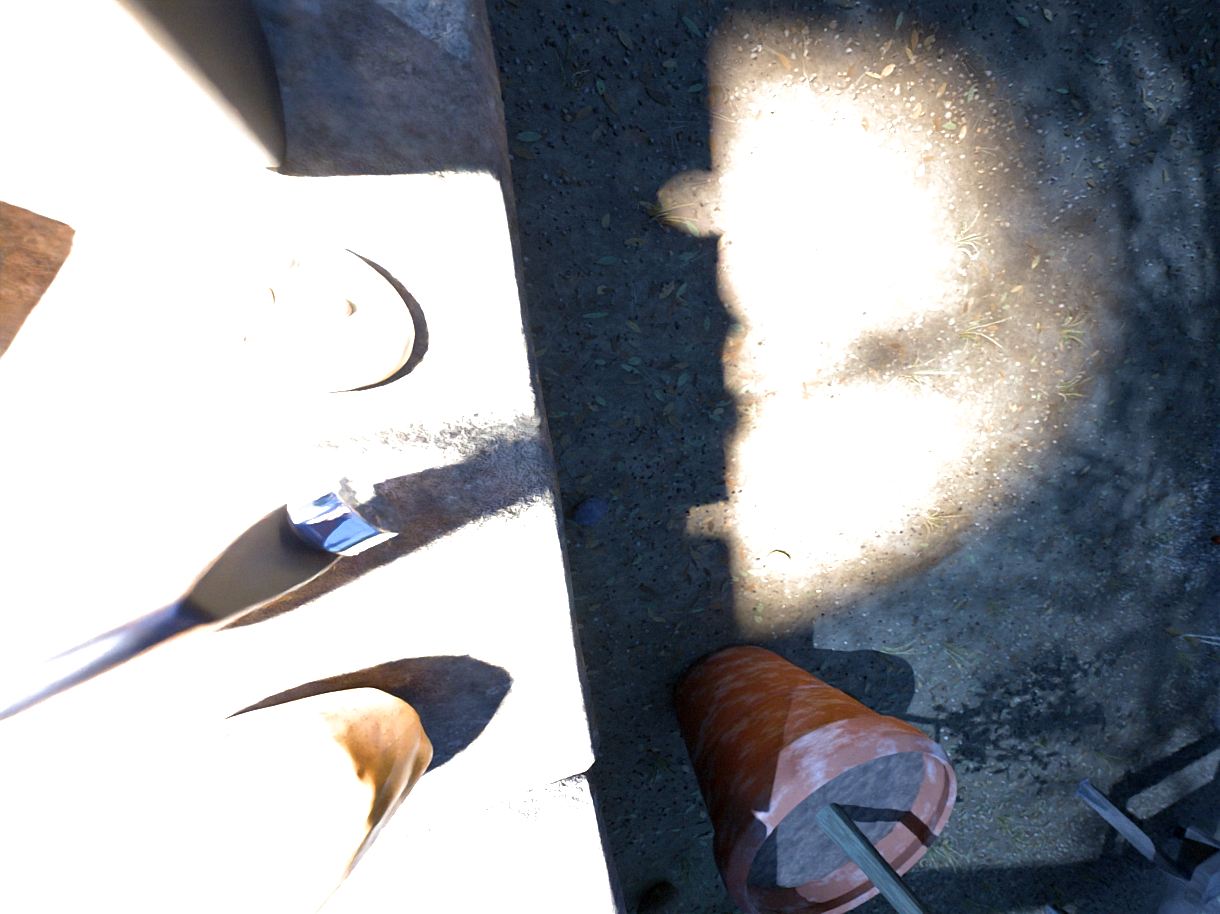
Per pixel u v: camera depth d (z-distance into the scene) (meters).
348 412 0.143
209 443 0.133
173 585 0.066
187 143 0.116
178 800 0.107
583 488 0.938
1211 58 1.230
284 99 0.120
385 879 0.190
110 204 0.114
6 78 0.104
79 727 0.140
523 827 0.209
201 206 0.120
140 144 0.113
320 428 0.141
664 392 0.948
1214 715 2.451
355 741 0.126
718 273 0.921
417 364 0.146
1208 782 2.698
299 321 0.119
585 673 0.210
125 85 0.110
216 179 0.119
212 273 0.112
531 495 0.168
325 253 0.121
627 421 0.933
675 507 1.022
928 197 1.042
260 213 0.124
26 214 0.110
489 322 0.149
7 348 0.115
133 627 0.059
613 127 0.792
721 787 0.818
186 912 0.094
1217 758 2.641
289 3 0.116
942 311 1.137
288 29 0.117
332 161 0.126
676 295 0.903
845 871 0.892
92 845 0.102
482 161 0.138
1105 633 1.829
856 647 1.346
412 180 0.133
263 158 0.114
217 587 0.068
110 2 0.068
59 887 0.096
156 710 0.145
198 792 0.109
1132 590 1.814
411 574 0.161
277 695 0.156
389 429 0.147
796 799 0.706
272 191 0.124
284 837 0.105
